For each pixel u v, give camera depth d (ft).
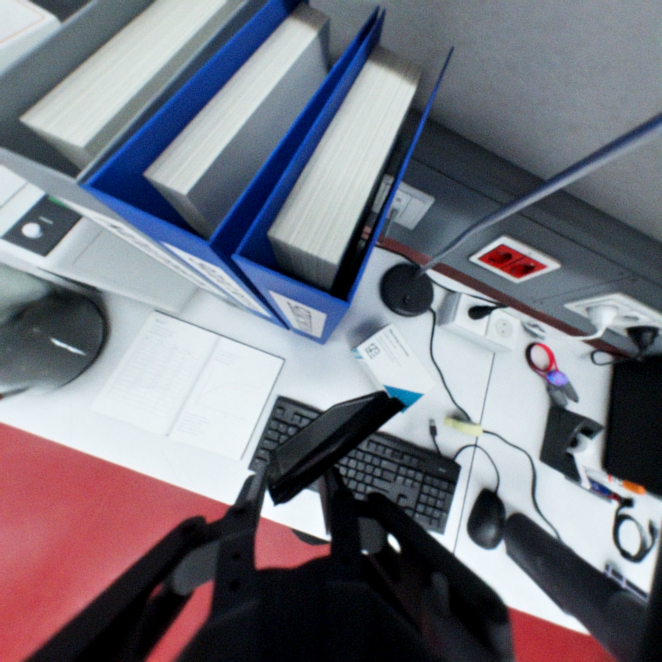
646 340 1.251
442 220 1.184
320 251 0.397
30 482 3.132
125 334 1.185
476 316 1.318
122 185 0.354
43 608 2.888
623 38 0.601
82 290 1.196
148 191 0.395
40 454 3.217
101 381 1.120
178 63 0.451
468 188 0.967
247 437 1.154
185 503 3.385
